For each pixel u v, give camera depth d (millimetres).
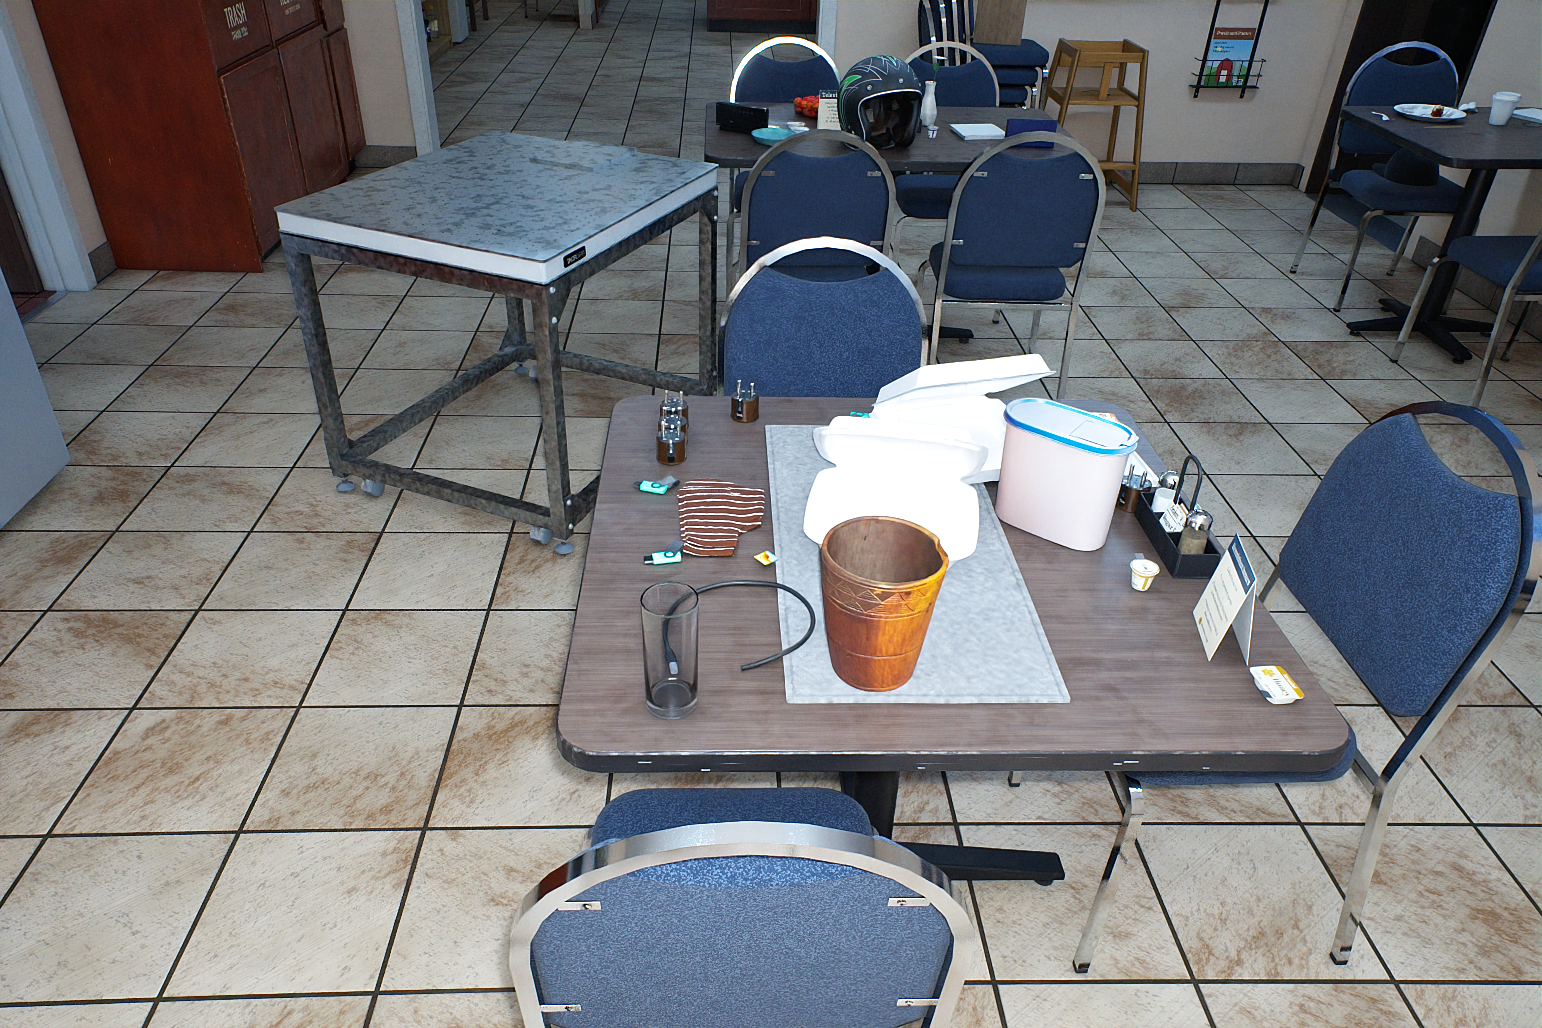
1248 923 1930
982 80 4151
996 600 1440
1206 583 1495
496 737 2254
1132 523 1619
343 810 2081
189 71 4018
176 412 3407
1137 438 1475
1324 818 2141
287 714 2295
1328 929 1926
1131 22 5511
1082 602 1449
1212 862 2040
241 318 4032
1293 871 2029
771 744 1209
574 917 980
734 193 4038
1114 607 1442
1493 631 1493
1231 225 5351
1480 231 4537
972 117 3840
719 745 1205
